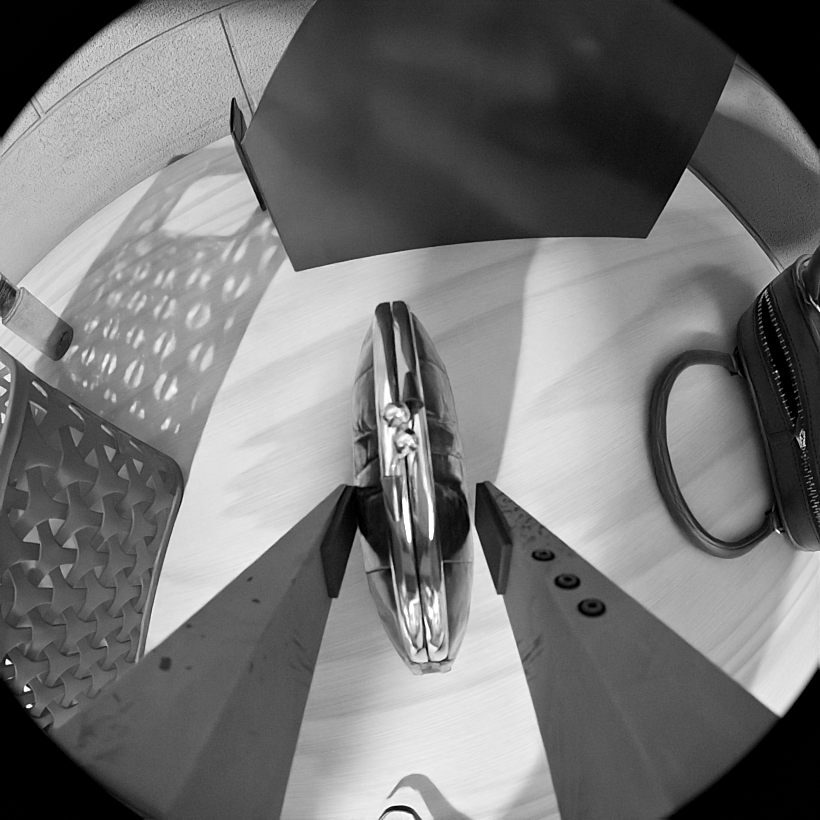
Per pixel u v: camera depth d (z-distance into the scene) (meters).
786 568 0.123
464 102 0.118
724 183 0.318
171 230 0.240
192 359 0.192
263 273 0.211
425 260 0.207
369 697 0.128
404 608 0.066
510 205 0.183
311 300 0.200
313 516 0.073
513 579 0.061
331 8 0.067
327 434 0.172
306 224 0.174
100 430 0.108
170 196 0.263
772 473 0.136
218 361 0.190
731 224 0.229
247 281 0.209
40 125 0.136
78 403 0.181
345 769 0.111
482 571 0.147
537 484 0.159
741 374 0.167
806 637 0.097
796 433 0.111
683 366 0.167
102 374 0.194
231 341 0.194
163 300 0.211
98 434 0.105
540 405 0.172
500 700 0.124
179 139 0.276
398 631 0.073
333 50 0.086
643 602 0.134
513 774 0.106
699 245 0.214
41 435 0.073
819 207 0.170
